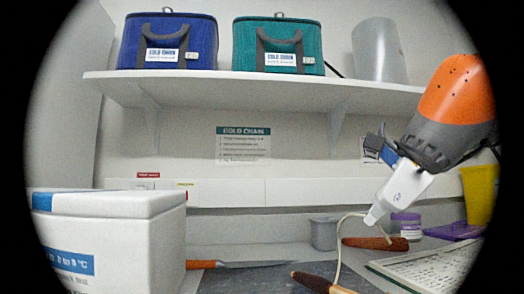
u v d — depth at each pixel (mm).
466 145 281
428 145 301
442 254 467
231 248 669
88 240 224
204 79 562
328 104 753
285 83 591
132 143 742
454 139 279
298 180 750
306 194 746
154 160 743
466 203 784
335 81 596
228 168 771
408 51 958
